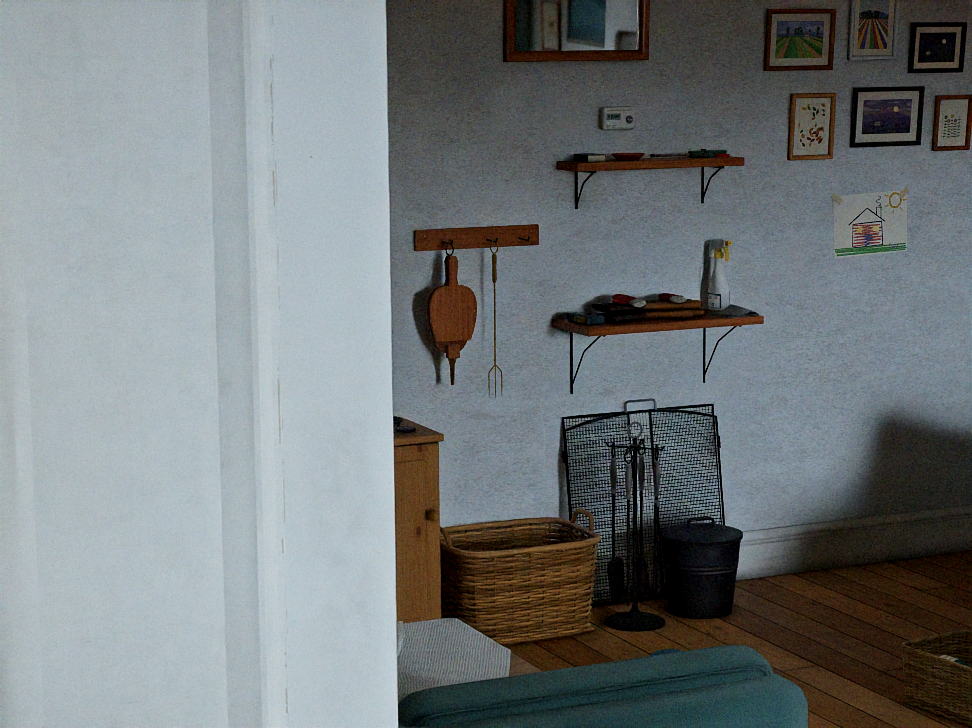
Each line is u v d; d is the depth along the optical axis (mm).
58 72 1661
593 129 6622
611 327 6446
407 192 6390
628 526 6415
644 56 6635
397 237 6396
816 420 7113
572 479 6756
